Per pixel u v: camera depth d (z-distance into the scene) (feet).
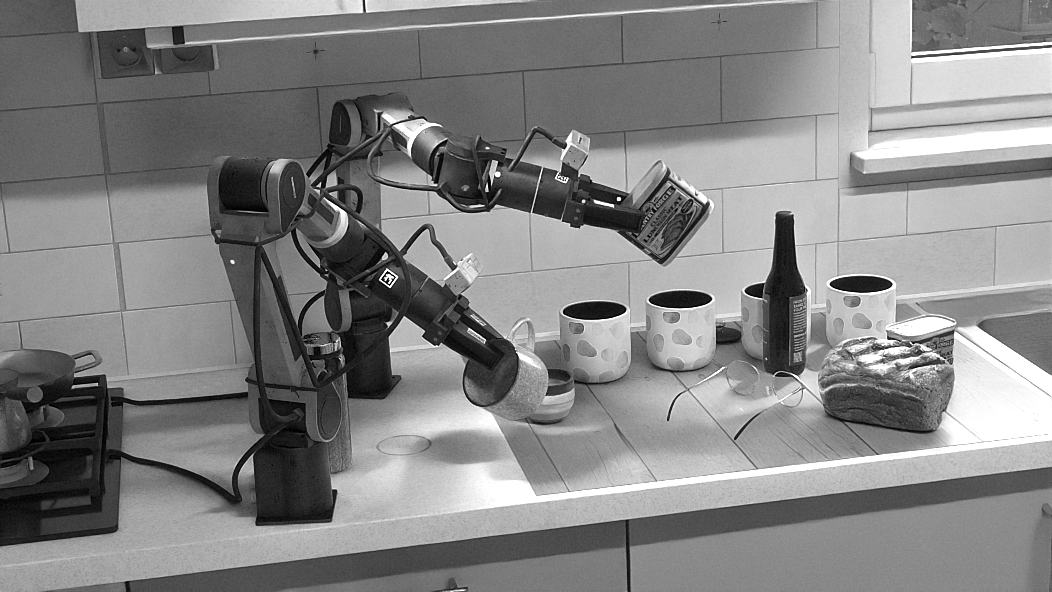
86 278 8.376
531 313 8.871
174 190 8.345
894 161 8.853
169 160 8.302
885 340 7.519
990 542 7.480
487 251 8.736
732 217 8.946
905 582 7.455
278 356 6.593
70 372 7.838
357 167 7.841
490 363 7.145
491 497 6.973
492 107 8.541
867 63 8.891
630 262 8.907
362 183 7.879
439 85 8.460
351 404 8.065
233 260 6.380
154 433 7.815
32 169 8.187
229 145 8.339
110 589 6.766
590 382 8.177
